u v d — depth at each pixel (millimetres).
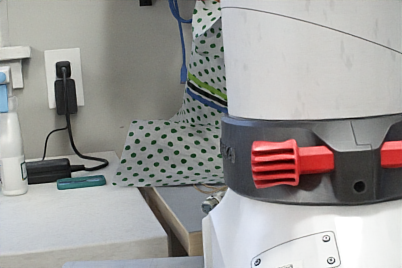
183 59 1336
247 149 319
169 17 1344
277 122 311
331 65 299
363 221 285
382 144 288
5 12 1329
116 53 1327
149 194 976
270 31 308
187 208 793
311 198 293
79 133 1328
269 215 304
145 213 782
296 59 304
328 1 296
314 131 298
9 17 1270
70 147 1327
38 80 1297
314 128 299
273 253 288
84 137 1331
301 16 300
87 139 1333
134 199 857
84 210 814
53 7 1288
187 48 1360
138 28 1332
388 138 294
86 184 948
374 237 279
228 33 334
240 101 331
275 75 310
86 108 1326
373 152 284
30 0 1276
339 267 271
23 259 657
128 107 1345
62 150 1324
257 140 315
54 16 1291
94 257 674
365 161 284
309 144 299
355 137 290
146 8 1331
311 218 291
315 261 276
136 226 728
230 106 345
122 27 1324
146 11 1332
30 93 1297
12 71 1272
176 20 1348
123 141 1351
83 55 1313
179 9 1347
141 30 1334
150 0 1322
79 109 1323
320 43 299
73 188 945
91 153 1254
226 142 340
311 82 303
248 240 305
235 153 328
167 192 885
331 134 294
